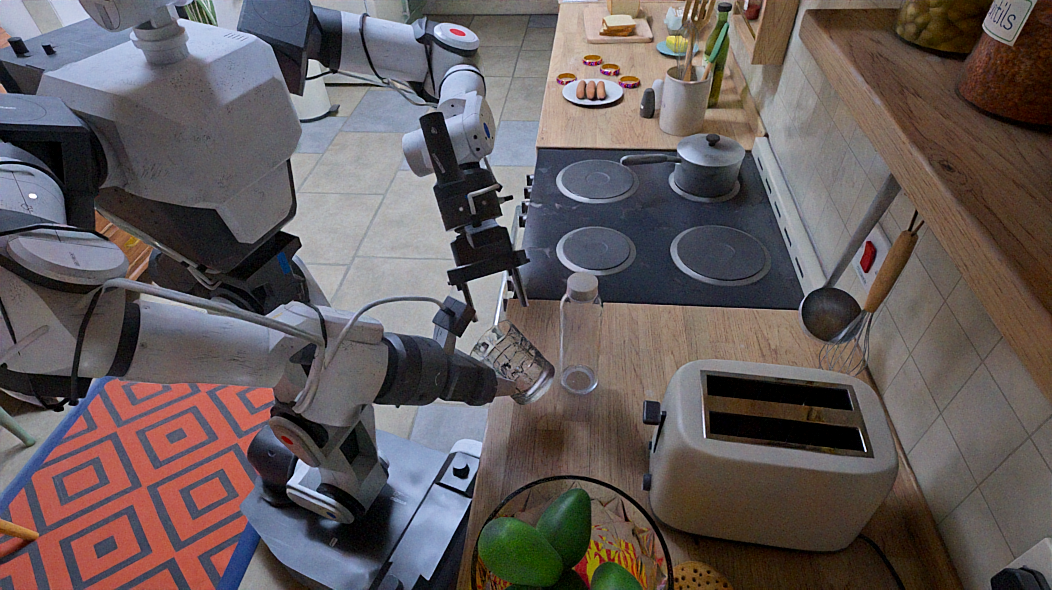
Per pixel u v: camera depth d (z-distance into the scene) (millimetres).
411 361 664
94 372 470
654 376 962
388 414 2035
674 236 1246
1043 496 553
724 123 1603
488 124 829
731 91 1751
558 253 1213
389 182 3166
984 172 377
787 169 1297
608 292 1123
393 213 2944
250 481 1856
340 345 607
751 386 721
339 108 3871
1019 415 587
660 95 1651
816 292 873
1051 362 278
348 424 628
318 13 894
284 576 1639
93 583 1638
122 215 826
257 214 851
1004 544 600
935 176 378
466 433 1967
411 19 4685
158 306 497
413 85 1007
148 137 672
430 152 767
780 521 691
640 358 992
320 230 2858
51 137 600
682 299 1102
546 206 1346
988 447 629
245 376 542
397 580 1378
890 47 536
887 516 775
